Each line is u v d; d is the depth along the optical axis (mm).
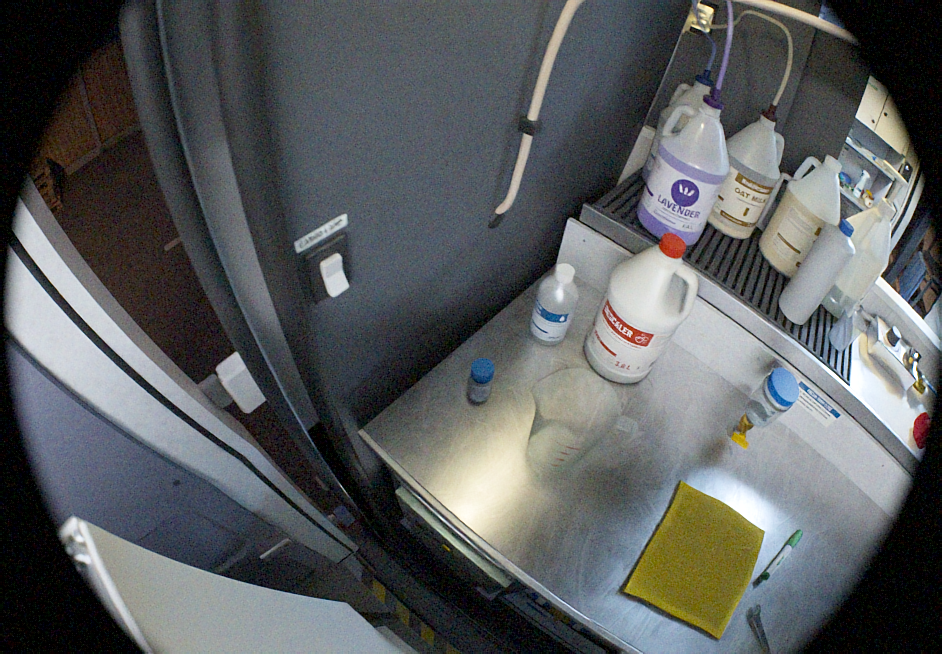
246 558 741
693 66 784
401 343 701
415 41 302
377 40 273
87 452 312
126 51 127
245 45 176
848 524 535
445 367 769
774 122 633
